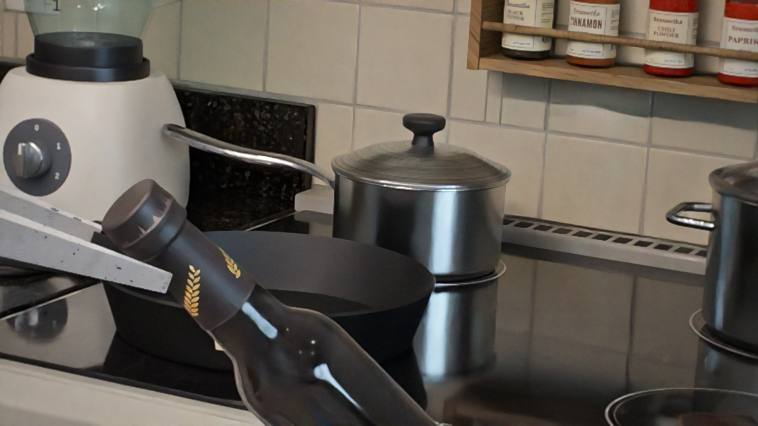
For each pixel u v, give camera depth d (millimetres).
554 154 1889
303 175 1993
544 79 1880
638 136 1850
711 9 1798
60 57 1803
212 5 2024
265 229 1870
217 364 1419
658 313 1653
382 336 1445
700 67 1812
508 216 1927
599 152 1869
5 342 1462
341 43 1967
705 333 1601
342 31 1965
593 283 1740
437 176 1694
